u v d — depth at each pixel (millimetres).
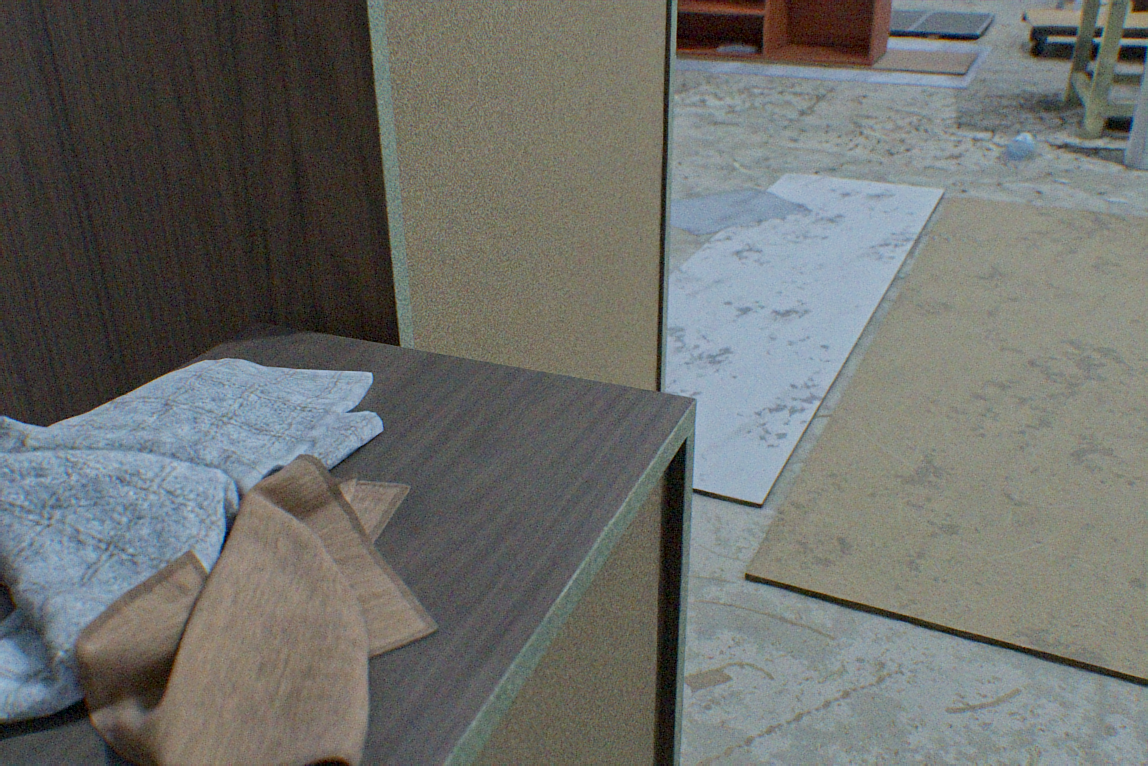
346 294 755
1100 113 3302
